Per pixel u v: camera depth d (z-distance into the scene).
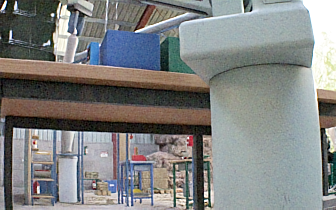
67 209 5.436
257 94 0.727
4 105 1.237
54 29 1.058
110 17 12.510
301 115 0.716
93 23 12.788
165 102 1.053
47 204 6.179
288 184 0.676
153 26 6.626
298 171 0.685
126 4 11.909
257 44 0.660
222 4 0.845
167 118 1.572
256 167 0.698
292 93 0.721
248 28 0.672
